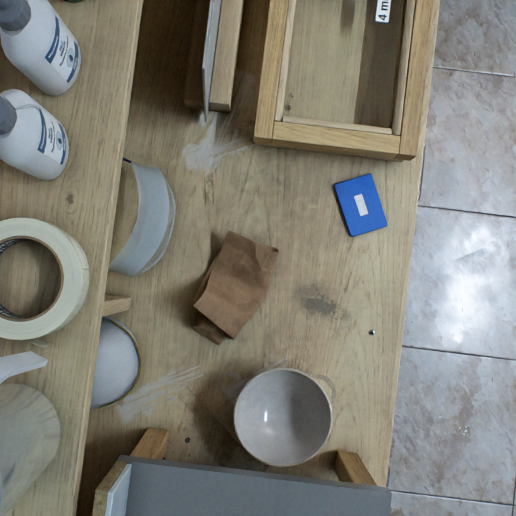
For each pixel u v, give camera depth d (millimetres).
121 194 771
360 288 766
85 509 756
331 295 766
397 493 1603
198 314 765
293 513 600
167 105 776
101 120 533
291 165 772
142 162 773
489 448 1608
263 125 716
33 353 481
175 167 773
